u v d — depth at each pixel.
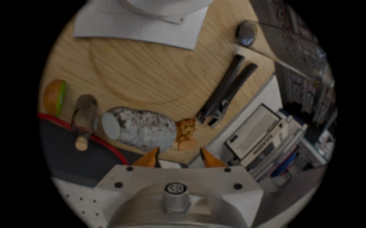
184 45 0.225
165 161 0.379
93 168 0.203
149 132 0.226
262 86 0.436
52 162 0.140
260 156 0.439
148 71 0.234
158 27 0.189
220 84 0.318
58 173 0.143
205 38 0.242
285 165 0.802
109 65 0.197
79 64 0.170
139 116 0.226
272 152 0.528
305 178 0.619
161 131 0.236
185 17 0.191
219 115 0.351
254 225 0.451
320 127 2.133
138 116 0.224
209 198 0.055
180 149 0.397
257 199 0.078
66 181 0.158
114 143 0.288
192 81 0.288
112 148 0.266
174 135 0.257
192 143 0.405
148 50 0.212
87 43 0.159
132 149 0.323
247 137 0.454
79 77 0.181
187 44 0.226
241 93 0.384
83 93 0.199
